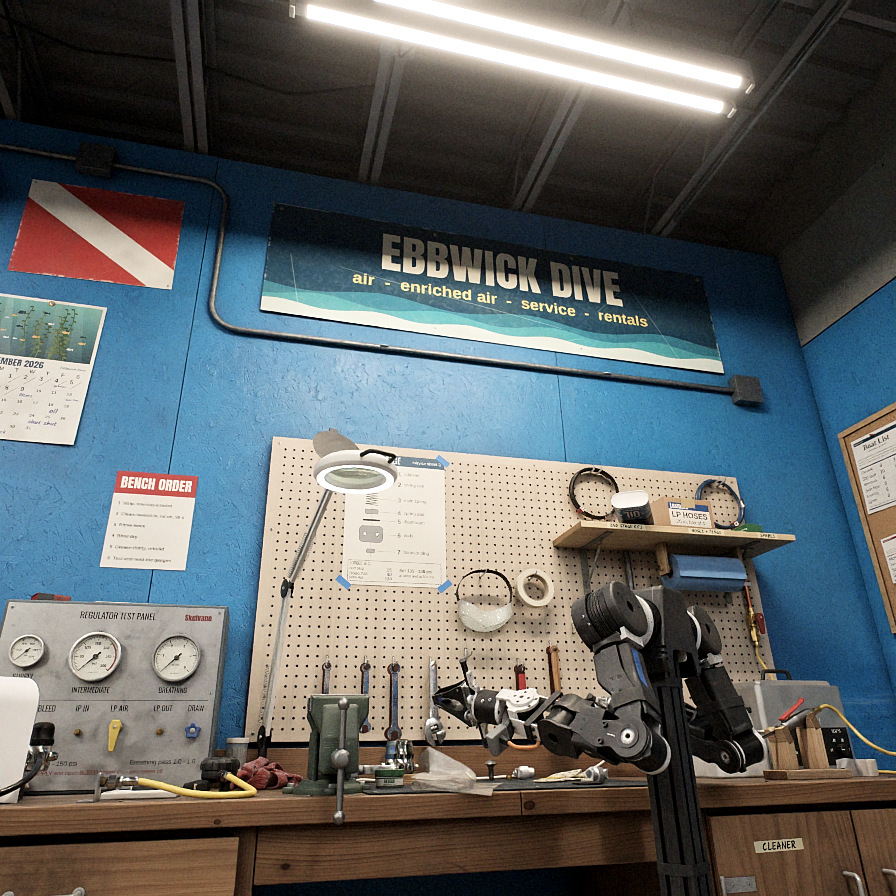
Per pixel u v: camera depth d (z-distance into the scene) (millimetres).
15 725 1184
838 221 2656
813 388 2704
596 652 1135
